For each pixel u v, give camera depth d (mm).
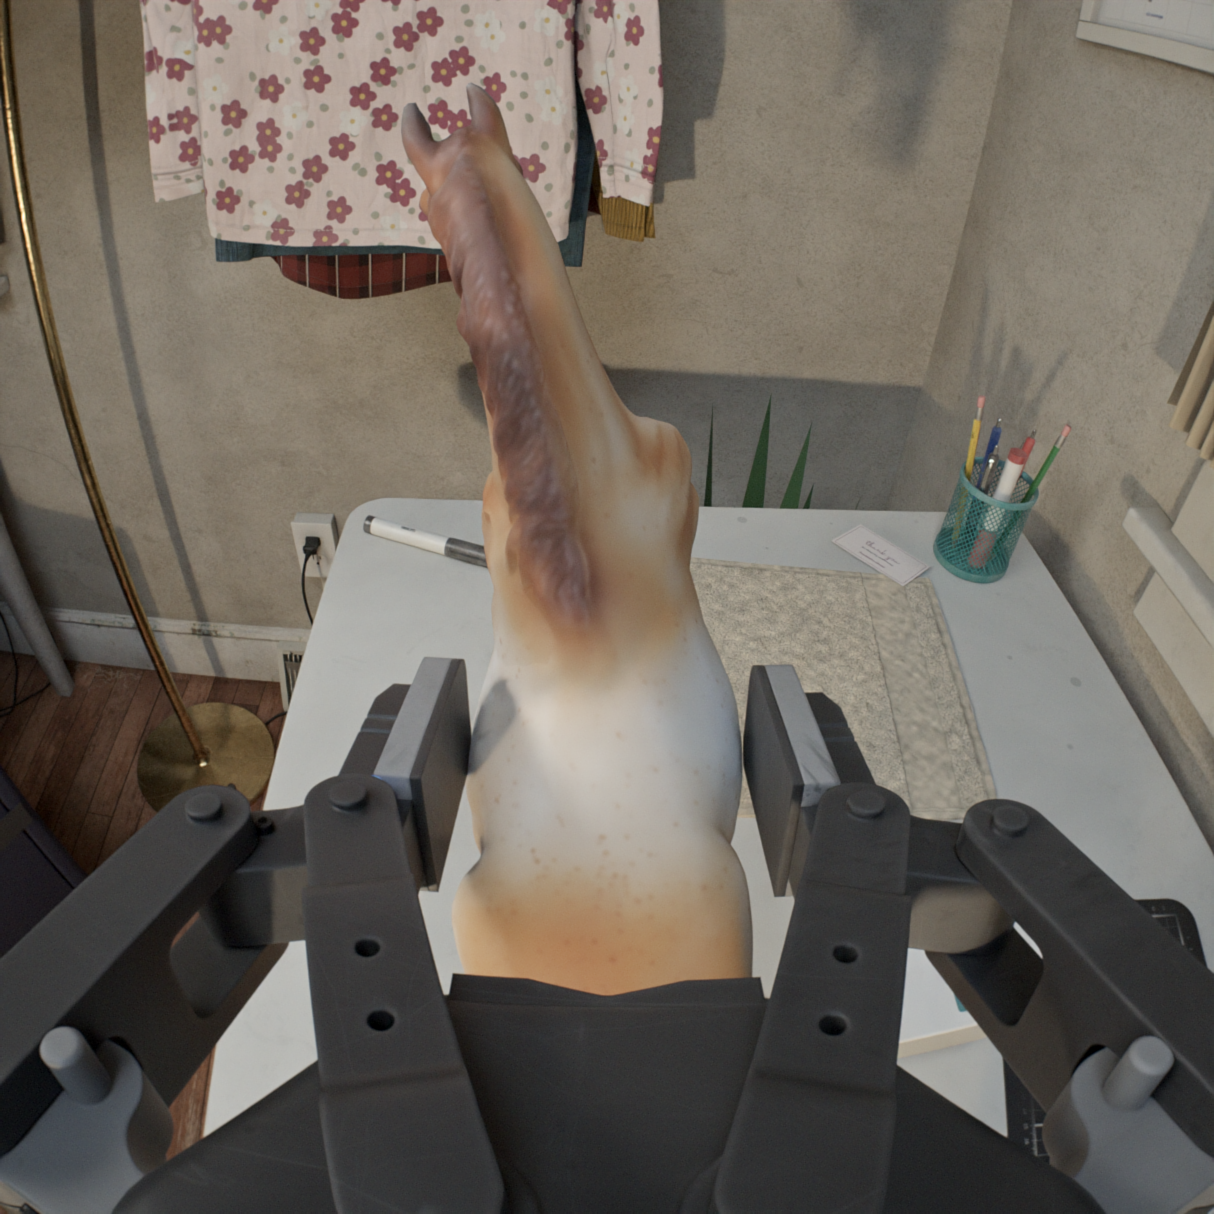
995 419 997
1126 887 476
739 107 952
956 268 1099
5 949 672
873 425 1254
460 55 602
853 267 1096
